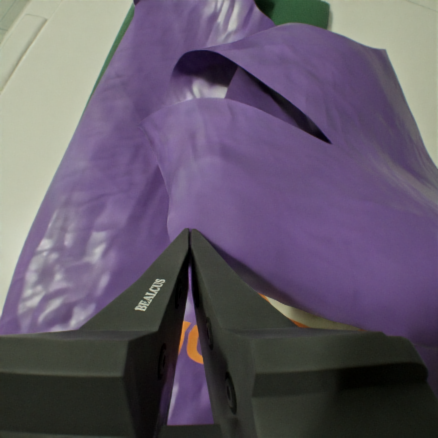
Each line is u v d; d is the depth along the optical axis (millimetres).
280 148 150
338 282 127
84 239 197
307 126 209
